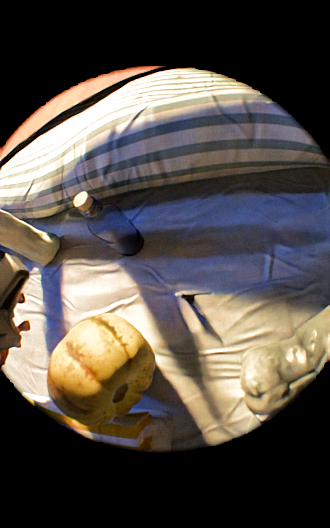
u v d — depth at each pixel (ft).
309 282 0.515
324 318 0.330
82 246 0.852
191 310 0.600
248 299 0.558
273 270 0.562
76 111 1.063
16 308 0.872
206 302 0.595
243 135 0.453
